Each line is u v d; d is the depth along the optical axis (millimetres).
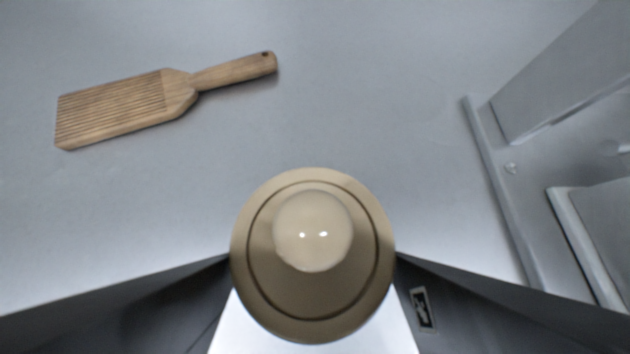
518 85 194
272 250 96
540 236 171
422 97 244
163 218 184
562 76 160
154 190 195
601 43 139
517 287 55
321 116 231
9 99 234
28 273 166
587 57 146
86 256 171
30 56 261
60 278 165
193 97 228
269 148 214
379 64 265
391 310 159
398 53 273
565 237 171
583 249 160
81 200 190
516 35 290
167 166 204
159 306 54
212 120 227
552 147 205
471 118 226
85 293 52
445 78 256
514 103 197
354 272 93
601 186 154
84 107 219
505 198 186
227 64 231
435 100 242
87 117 214
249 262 98
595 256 158
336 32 288
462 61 269
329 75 256
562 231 173
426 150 215
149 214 186
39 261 170
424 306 75
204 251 174
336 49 275
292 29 290
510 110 201
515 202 182
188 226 182
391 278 93
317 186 109
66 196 191
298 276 92
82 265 169
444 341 64
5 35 276
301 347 149
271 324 86
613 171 195
